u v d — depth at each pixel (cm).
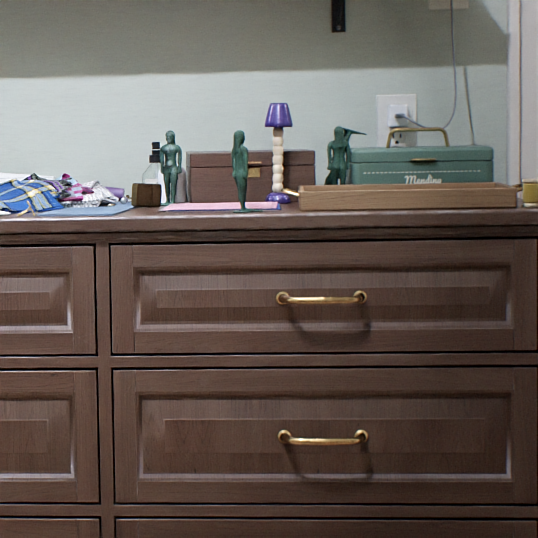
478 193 240.1
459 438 242.6
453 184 260.1
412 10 285.2
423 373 242.4
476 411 242.3
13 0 293.3
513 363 240.9
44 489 250.6
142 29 291.0
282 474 246.8
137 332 246.9
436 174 266.2
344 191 243.3
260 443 246.2
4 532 252.0
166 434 247.8
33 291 248.4
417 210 239.7
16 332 249.2
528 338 240.1
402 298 241.9
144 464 249.3
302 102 288.8
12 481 251.1
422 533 244.4
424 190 241.3
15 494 251.2
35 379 249.4
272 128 289.8
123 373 247.7
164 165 271.4
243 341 245.1
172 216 243.3
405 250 241.2
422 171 266.5
